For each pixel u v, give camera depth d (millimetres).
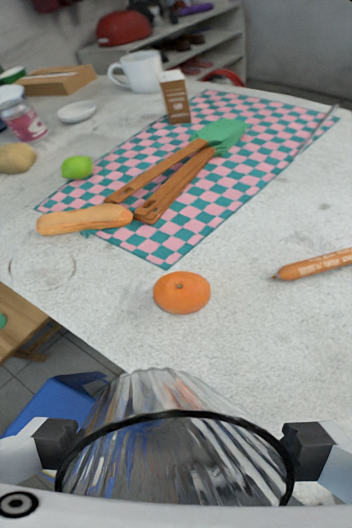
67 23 692
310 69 844
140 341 347
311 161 303
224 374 303
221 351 310
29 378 1217
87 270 397
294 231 301
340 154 286
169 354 331
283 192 314
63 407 665
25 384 1218
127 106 459
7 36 669
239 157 346
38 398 693
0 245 470
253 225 323
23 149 455
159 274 357
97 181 429
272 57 898
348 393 245
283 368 279
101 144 452
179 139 392
